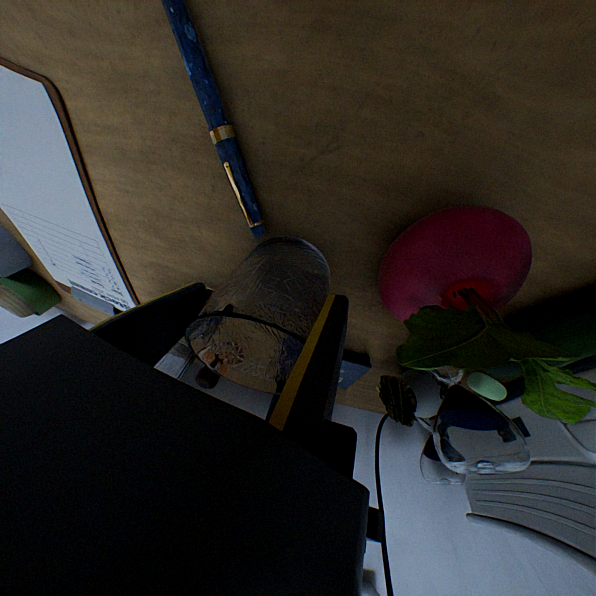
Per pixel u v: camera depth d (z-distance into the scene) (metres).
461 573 0.192
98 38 0.075
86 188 0.138
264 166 0.109
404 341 0.190
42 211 0.166
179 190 0.129
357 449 0.311
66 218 0.166
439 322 0.064
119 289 0.234
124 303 0.257
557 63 0.056
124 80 0.086
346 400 0.334
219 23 0.067
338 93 0.080
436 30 0.057
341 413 0.357
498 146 0.076
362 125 0.086
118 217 0.157
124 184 0.133
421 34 0.059
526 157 0.075
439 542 0.214
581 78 0.057
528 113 0.065
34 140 0.114
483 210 0.073
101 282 0.233
